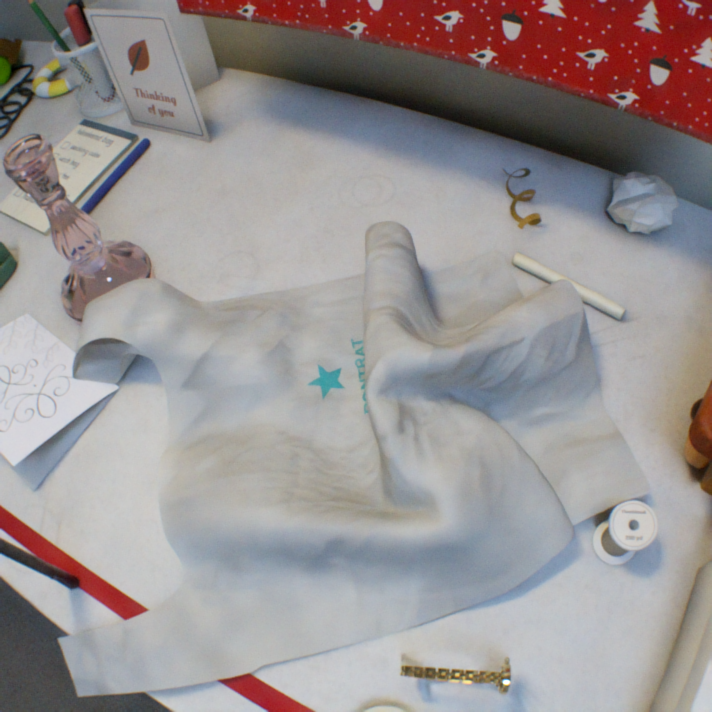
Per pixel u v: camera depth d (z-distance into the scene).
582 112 0.549
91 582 0.412
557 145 0.598
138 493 0.445
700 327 0.469
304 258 0.540
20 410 0.458
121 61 0.578
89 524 0.436
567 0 0.337
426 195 0.564
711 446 0.317
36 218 0.599
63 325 0.531
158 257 0.558
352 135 0.615
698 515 0.395
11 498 0.450
